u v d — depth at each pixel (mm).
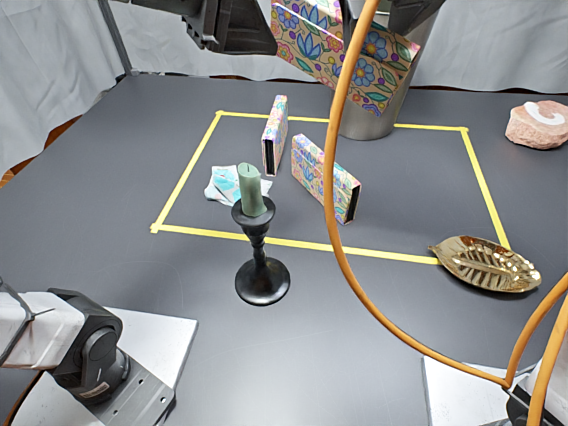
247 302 524
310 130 865
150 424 397
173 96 1008
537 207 658
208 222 649
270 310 518
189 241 617
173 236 626
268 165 730
